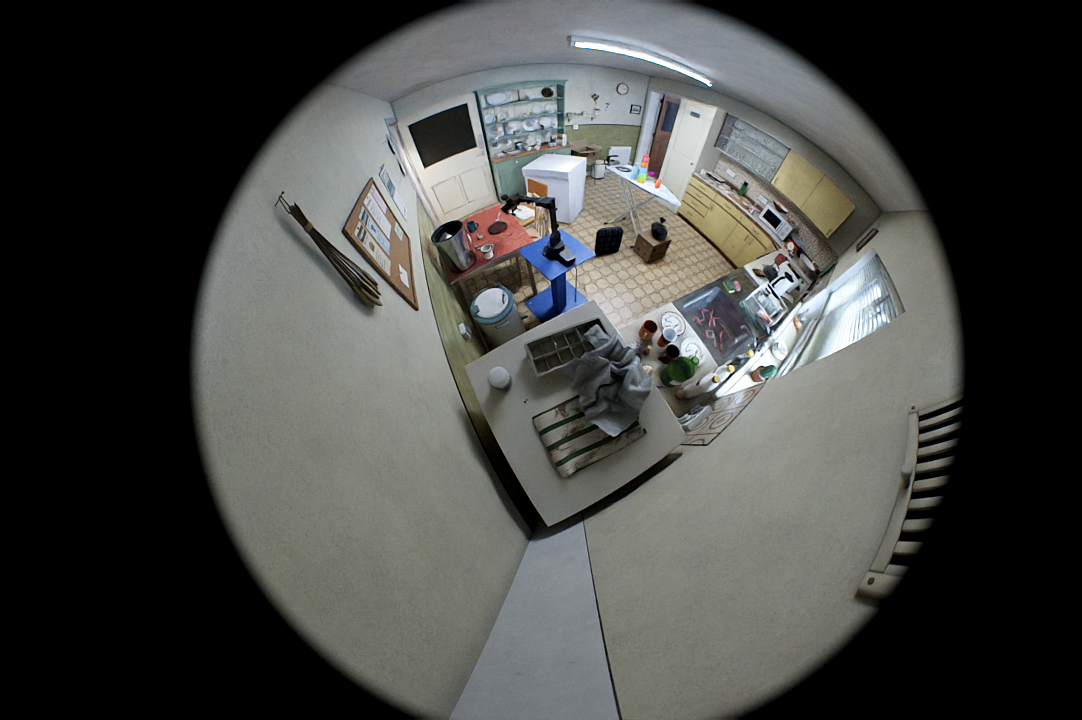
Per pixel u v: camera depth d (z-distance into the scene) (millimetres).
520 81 1080
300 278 141
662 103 1780
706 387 869
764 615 53
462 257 1334
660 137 2604
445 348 856
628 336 1152
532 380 654
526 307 2223
